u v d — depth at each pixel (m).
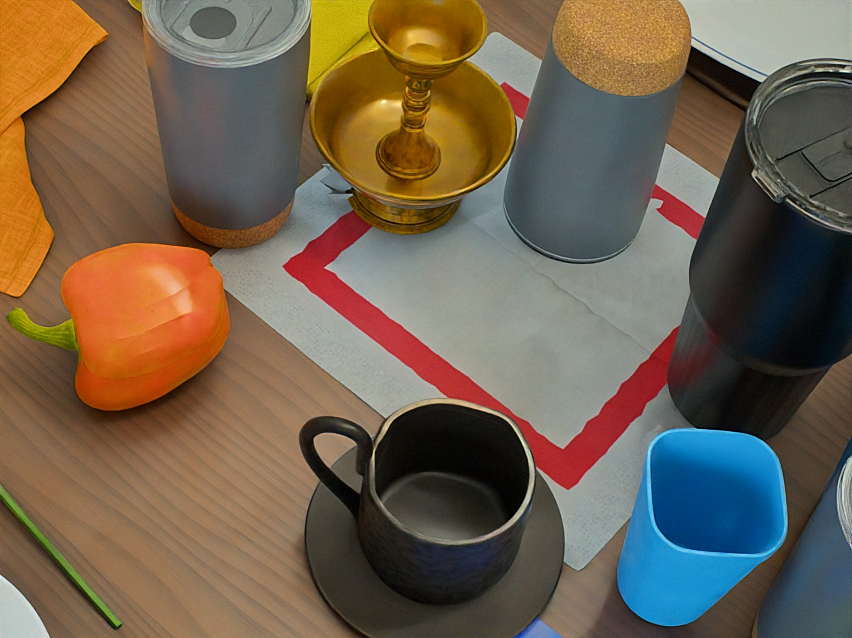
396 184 0.817
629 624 0.716
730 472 0.688
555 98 0.755
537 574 0.719
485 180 0.786
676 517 0.723
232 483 0.737
